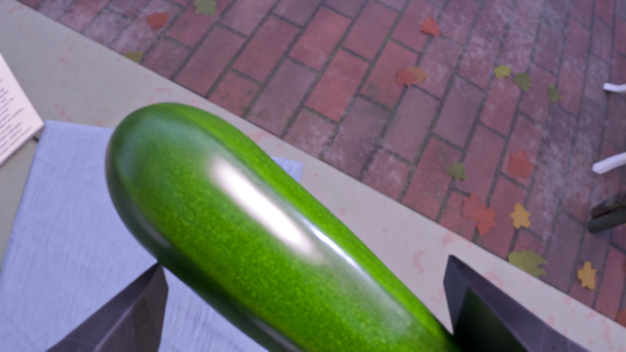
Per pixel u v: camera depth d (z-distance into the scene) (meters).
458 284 0.101
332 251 0.091
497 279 0.405
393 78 1.347
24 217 0.365
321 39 1.361
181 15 1.332
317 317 0.086
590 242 1.254
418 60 1.383
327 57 1.342
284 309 0.086
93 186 0.384
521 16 1.528
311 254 0.089
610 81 1.498
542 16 1.549
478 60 1.419
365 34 1.390
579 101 1.433
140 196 0.087
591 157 1.360
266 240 0.087
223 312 0.092
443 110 1.333
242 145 0.096
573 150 1.357
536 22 1.531
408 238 0.408
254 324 0.089
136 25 1.301
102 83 0.421
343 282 0.089
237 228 0.086
